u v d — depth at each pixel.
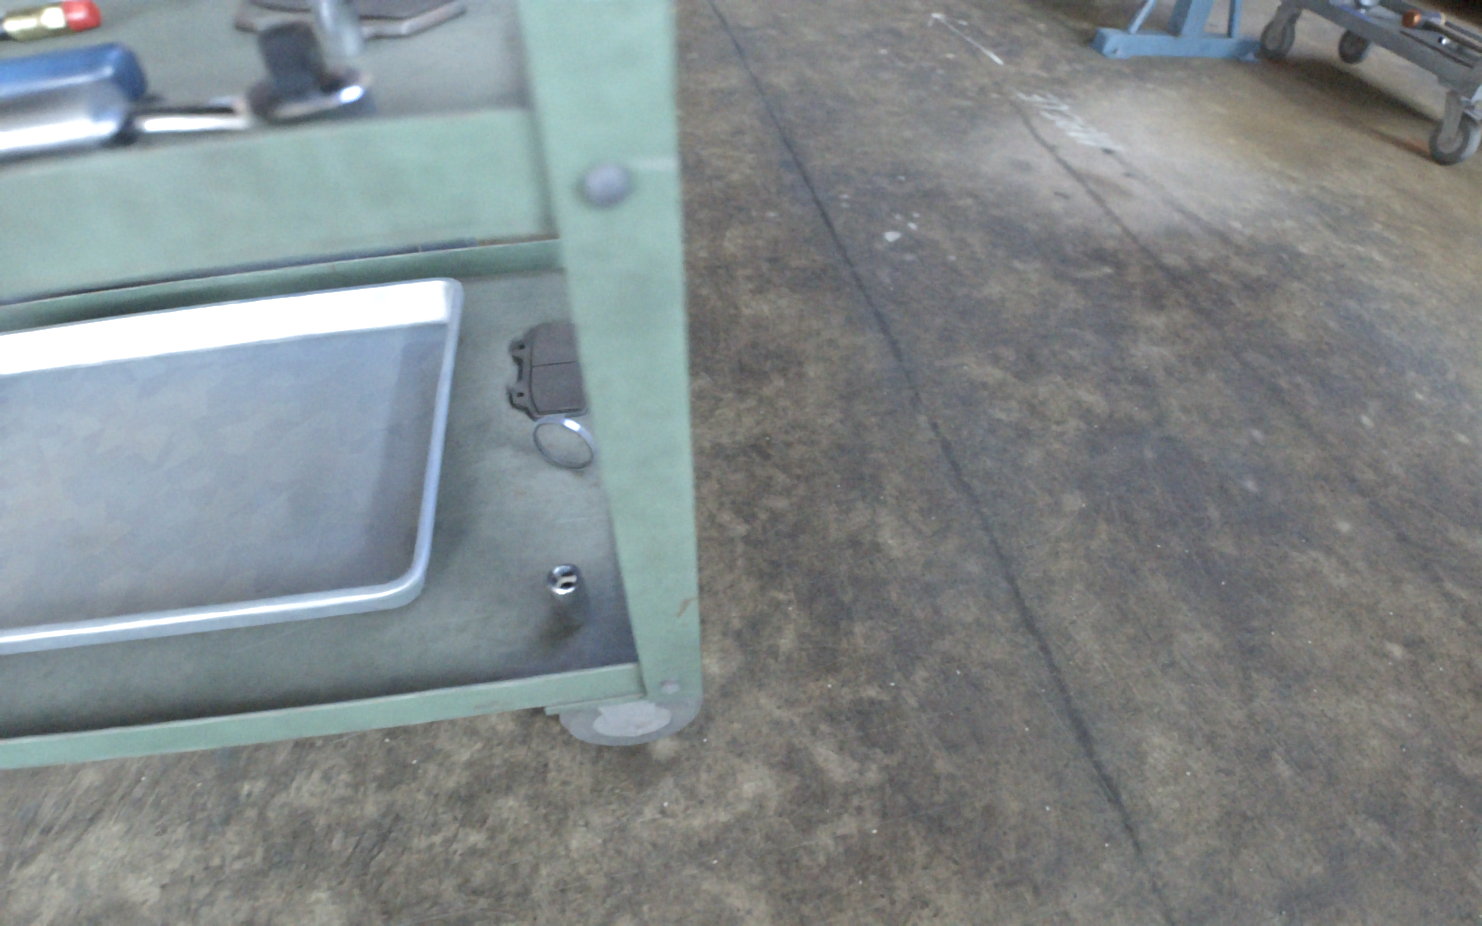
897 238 1.006
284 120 0.191
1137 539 0.663
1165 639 0.593
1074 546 0.657
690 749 0.529
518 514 0.487
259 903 0.448
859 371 0.814
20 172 0.150
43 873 0.448
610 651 0.421
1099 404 0.786
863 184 1.112
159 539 0.461
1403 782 0.507
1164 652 0.585
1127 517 0.681
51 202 0.156
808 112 1.296
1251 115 1.392
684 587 0.325
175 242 0.171
